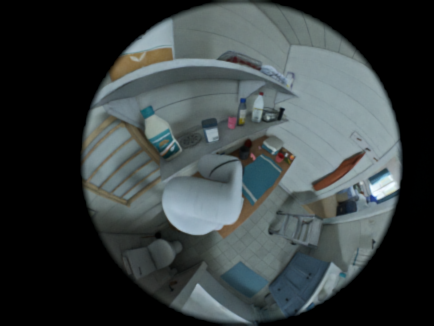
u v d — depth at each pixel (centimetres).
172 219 9.6
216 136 38.7
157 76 6.8
